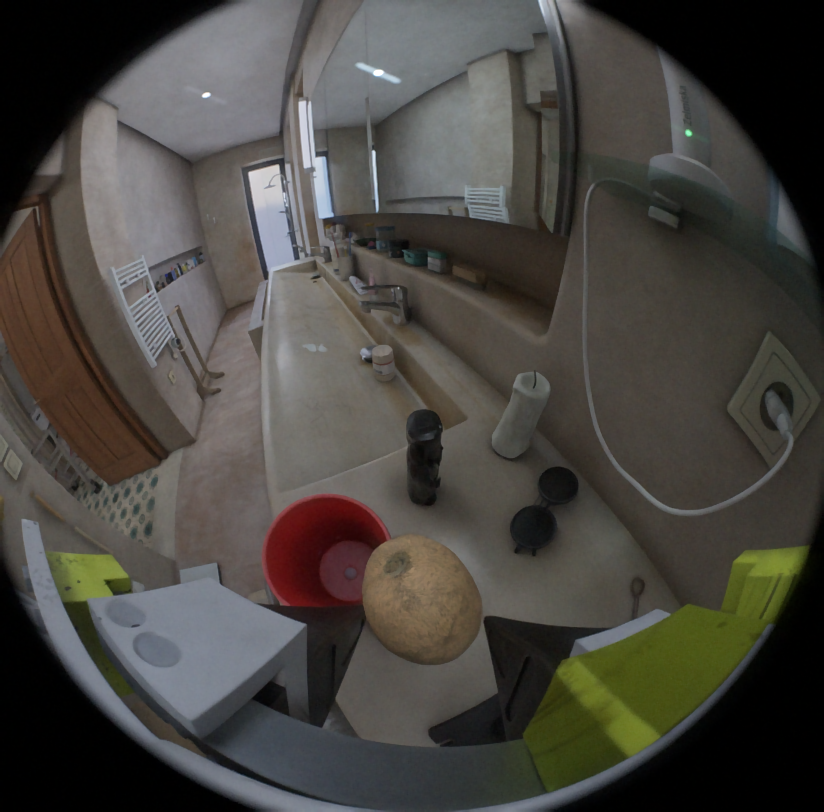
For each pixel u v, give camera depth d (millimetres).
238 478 1236
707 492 104
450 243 571
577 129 104
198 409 1606
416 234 692
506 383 388
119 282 625
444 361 484
